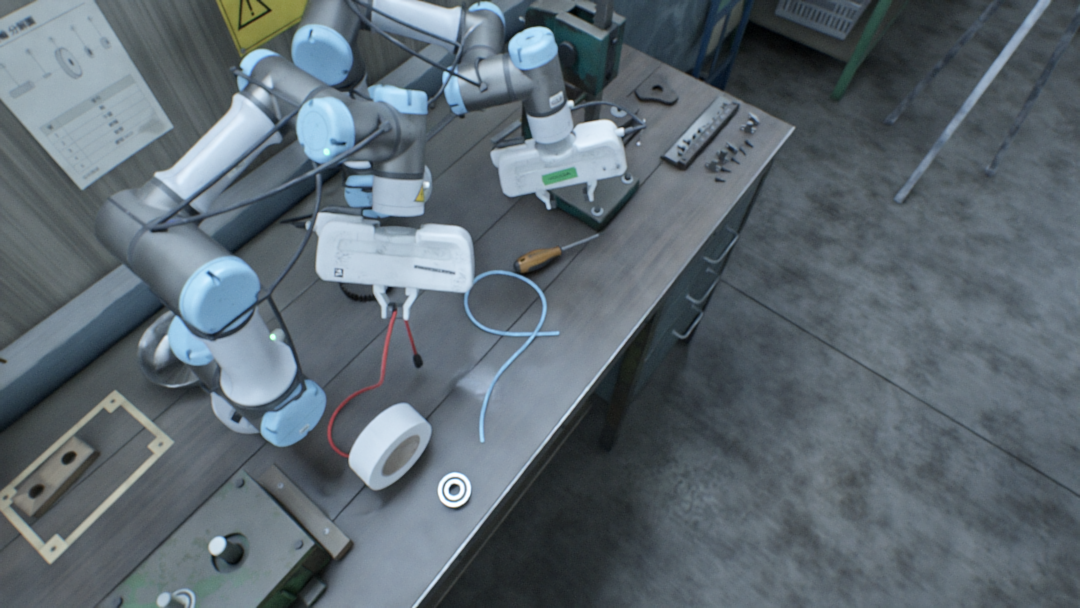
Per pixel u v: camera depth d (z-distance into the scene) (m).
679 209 1.179
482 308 1.057
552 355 1.009
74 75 0.743
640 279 1.091
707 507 1.735
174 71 0.838
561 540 1.686
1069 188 2.391
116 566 0.834
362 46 1.081
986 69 2.775
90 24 0.728
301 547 0.765
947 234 2.266
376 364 0.999
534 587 1.623
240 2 0.862
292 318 1.045
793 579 1.636
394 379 0.985
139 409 0.956
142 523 0.865
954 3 3.048
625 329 1.036
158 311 1.067
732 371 1.963
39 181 0.775
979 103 2.652
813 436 1.848
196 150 0.634
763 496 1.752
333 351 1.011
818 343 2.019
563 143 0.910
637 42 2.073
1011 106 2.643
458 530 0.862
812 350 2.005
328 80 0.802
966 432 1.857
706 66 2.777
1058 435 1.854
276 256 1.114
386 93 0.682
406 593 0.818
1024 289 2.137
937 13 3.002
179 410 0.955
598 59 0.920
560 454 1.815
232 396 0.725
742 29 2.172
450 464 0.912
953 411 1.893
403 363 1.000
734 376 1.953
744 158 1.252
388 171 0.708
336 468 0.908
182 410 0.955
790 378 1.951
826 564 1.656
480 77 0.810
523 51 0.781
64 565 0.835
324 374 0.989
